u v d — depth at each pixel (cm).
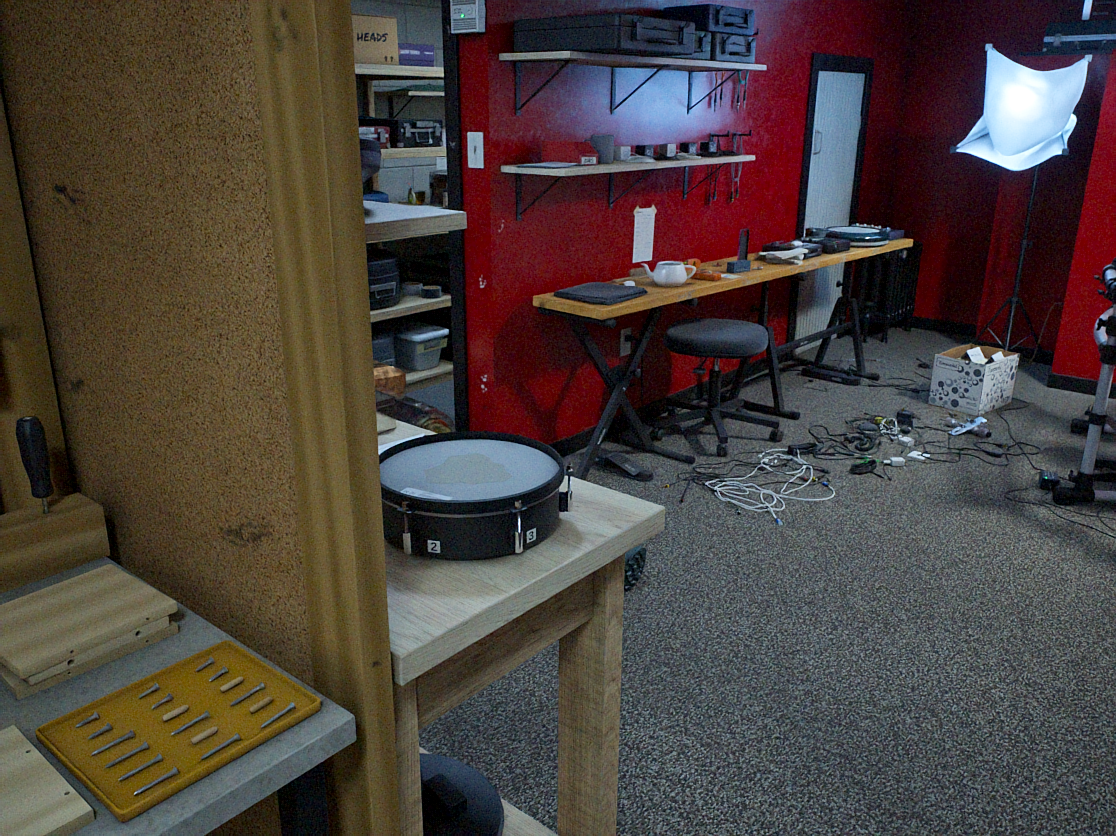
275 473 95.6
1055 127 427.0
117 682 95.4
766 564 285.9
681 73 379.5
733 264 375.7
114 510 124.7
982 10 524.6
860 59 502.1
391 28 404.4
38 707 91.5
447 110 310.7
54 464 127.4
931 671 232.7
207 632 104.4
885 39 525.1
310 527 92.4
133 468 117.6
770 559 289.1
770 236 469.2
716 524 312.9
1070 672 233.0
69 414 126.6
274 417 93.0
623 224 370.7
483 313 325.4
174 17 87.1
